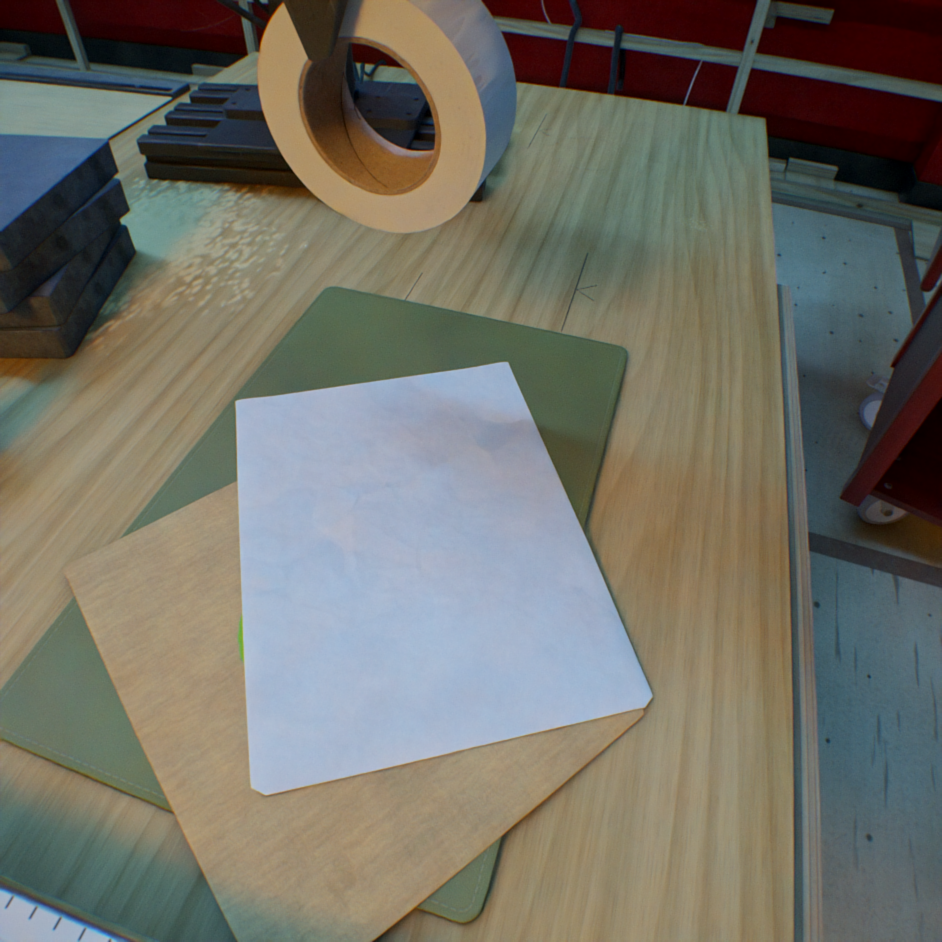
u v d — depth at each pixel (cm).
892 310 180.3
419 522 37.3
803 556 39.5
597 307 52.7
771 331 51.4
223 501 38.1
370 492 38.7
